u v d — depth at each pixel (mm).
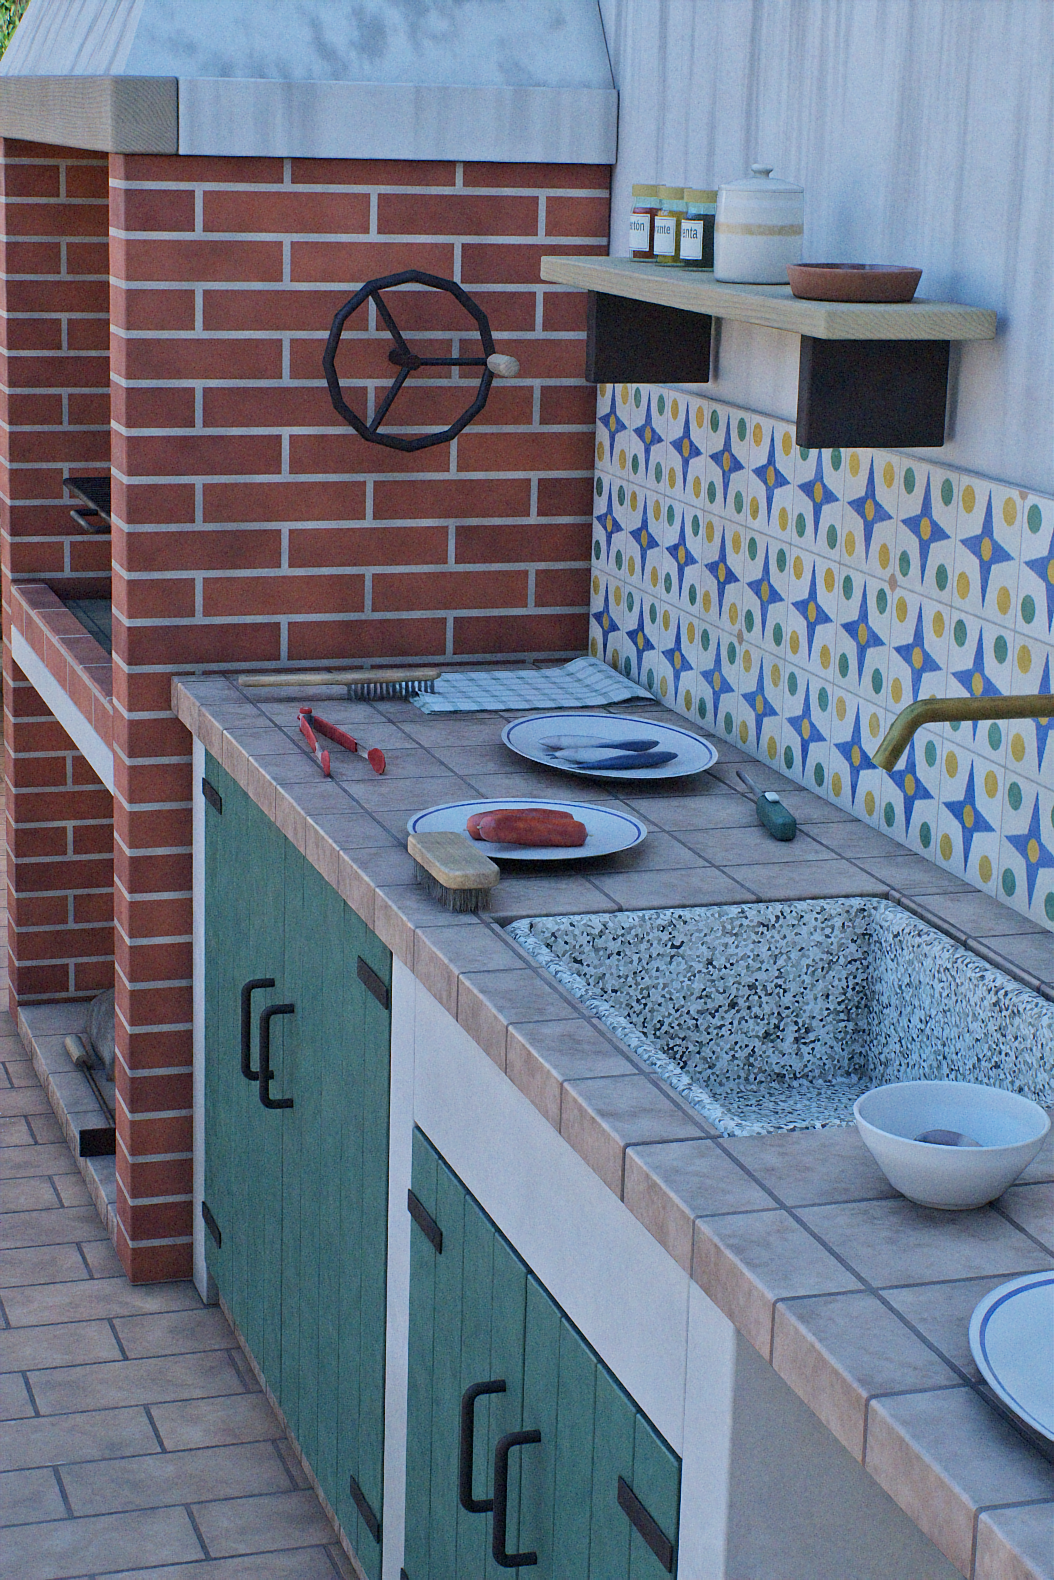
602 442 3955
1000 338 2840
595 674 3878
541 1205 2476
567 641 4045
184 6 3736
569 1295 2412
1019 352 2803
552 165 3874
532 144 3838
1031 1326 1828
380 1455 3066
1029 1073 2558
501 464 3952
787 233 3098
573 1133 2285
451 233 3853
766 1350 1909
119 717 3934
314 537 3895
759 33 3390
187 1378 3787
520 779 3333
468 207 3852
